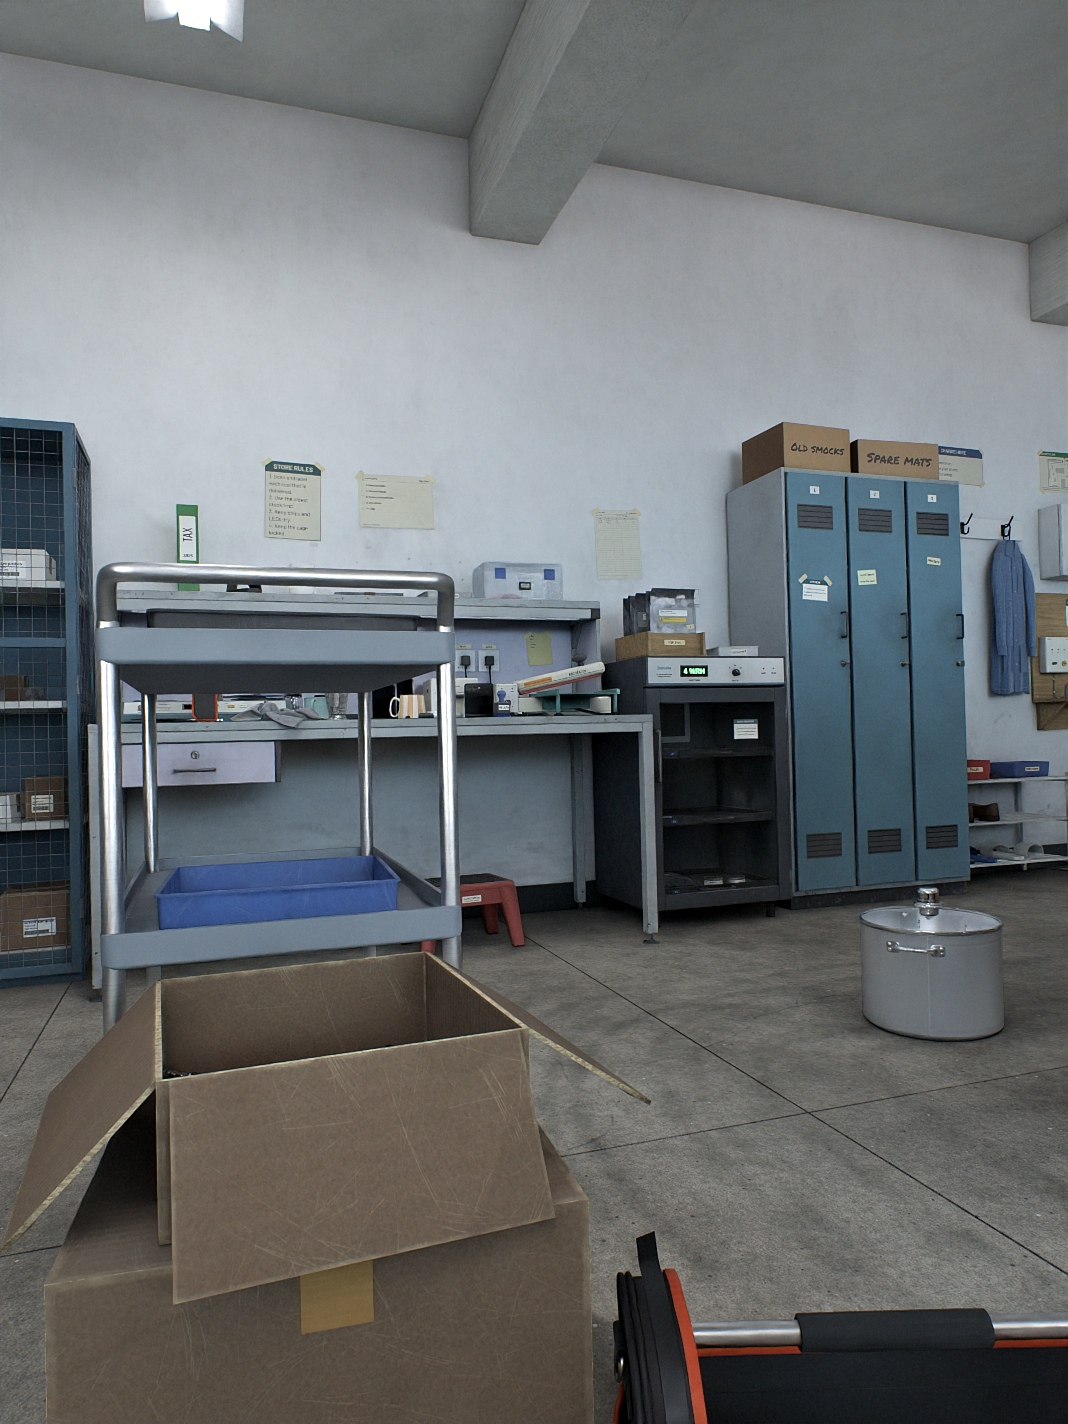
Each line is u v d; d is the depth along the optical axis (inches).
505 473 155.04
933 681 159.61
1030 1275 49.88
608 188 162.07
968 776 171.32
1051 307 187.05
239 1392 24.68
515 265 156.33
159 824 136.94
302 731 115.59
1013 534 188.48
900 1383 31.50
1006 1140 66.09
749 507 160.60
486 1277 26.38
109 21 127.18
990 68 140.40
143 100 138.19
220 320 141.06
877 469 159.29
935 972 86.94
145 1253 24.86
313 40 131.52
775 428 155.27
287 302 144.28
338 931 45.58
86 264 135.28
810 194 172.42
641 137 154.72
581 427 159.57
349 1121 26.12
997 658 184.50
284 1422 24.96
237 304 141.90
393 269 149.69
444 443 151.81
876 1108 72.17
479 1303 26.32
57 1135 28.54
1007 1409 31.50
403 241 150.30
